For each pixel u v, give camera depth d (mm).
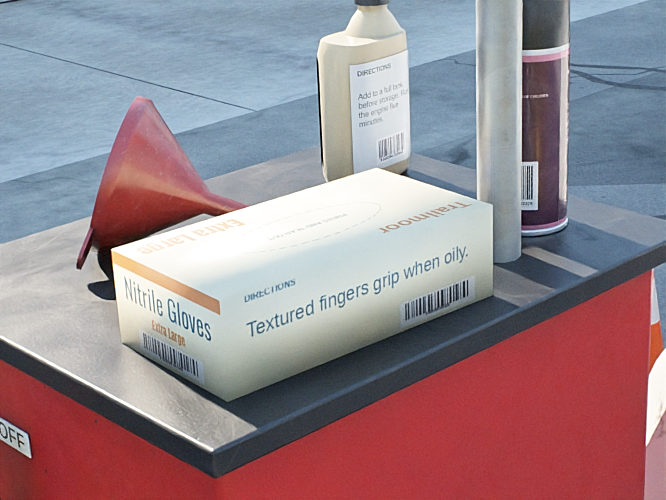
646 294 1169
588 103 6438
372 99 1256
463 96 6639
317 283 931
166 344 948
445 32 7889
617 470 1204
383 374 937
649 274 1165
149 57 7637
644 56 7196
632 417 1200
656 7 8255
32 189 5633
